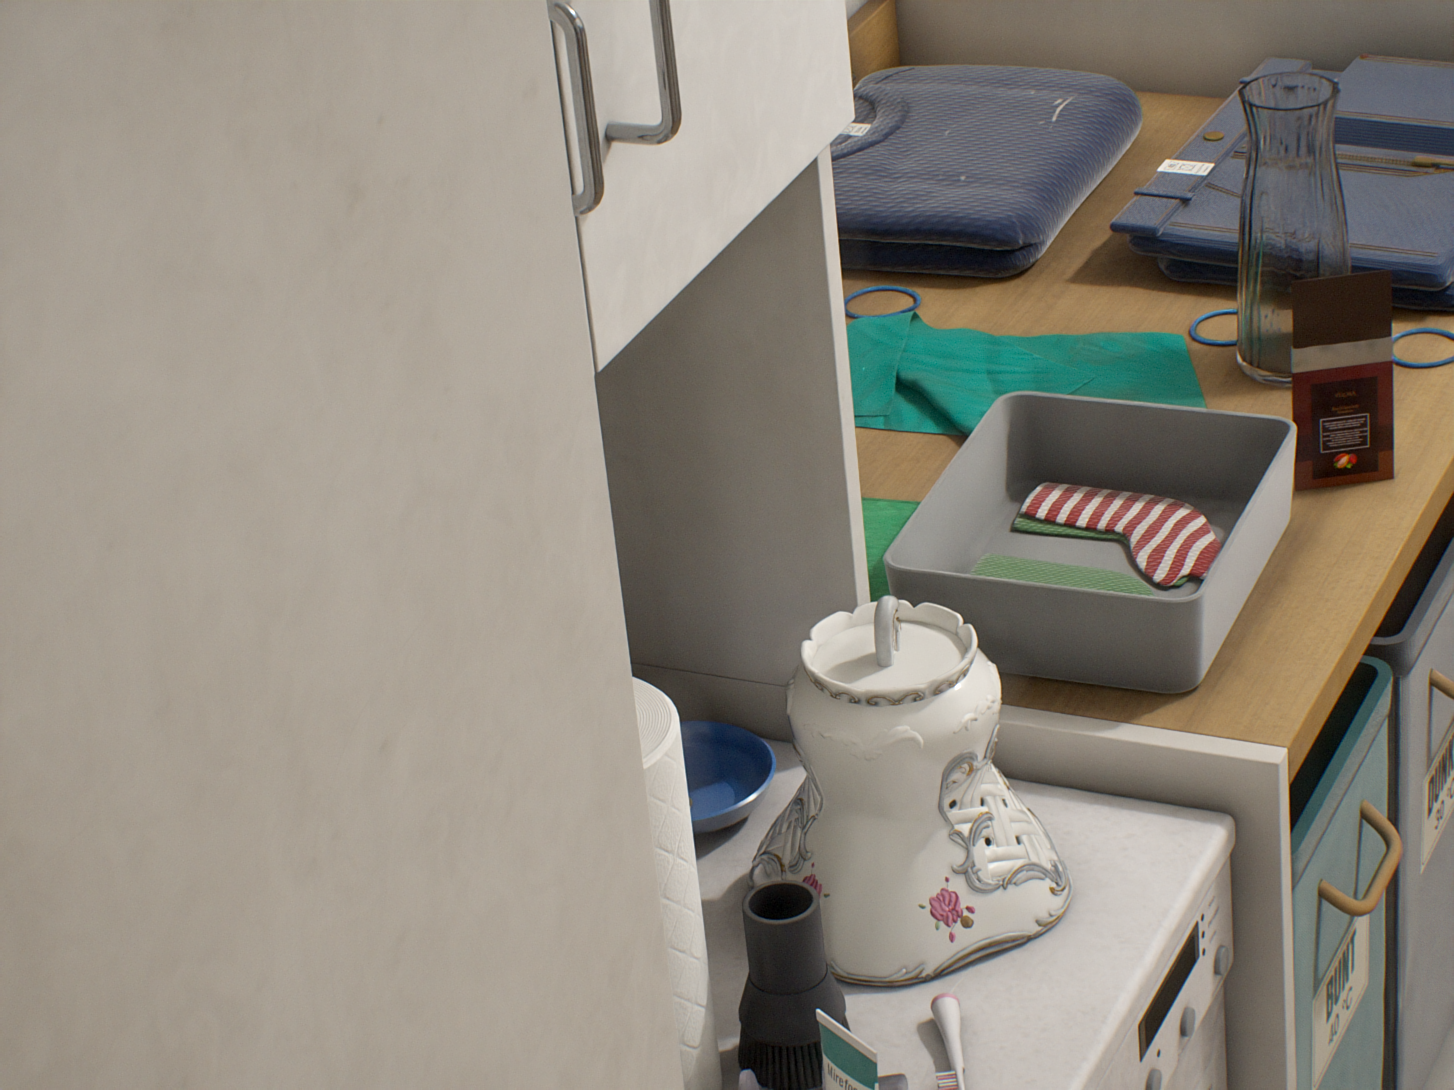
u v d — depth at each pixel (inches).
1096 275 105.12
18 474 39.22
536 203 49.31
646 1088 56.33
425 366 47.08
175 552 42.24
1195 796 83.18
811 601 85.13
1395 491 92.24
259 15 42.42
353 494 45.81
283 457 44.16
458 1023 50.27
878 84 114.46
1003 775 85.23
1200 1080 84.41
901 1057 75.83
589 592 52.31
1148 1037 78.84
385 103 45.31
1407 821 112.98
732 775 85.44
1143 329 101.74
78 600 40.55
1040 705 84.89
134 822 42.17
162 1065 43.39
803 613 85.40
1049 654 85.28
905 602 79.51
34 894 40.50
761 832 83.75
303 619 45.08
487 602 49.48
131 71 40.20
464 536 48.64
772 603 85.65
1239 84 115.35
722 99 72.65
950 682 76.82
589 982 53.96
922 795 77.43
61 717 40.54
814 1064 74.96
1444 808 117.84
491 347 48.66
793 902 75.05
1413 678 110.85
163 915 42.99
